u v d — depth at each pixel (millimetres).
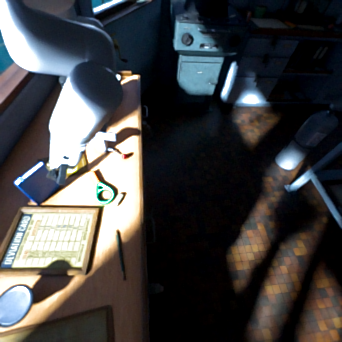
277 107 2640
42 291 532
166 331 1192
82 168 765
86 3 1139
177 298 1295
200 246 1501
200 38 1683
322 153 2199
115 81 281
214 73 2070
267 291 1362
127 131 909
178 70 2041
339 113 2678
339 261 1521
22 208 647
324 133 1602
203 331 1207
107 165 789
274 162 2061
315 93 2502
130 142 871
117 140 871
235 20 1679
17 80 809
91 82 254
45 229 622
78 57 272
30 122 897
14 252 577
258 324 1250
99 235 629
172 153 2018
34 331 480
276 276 1422
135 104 1028
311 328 1260
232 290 1348
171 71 2536
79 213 661
